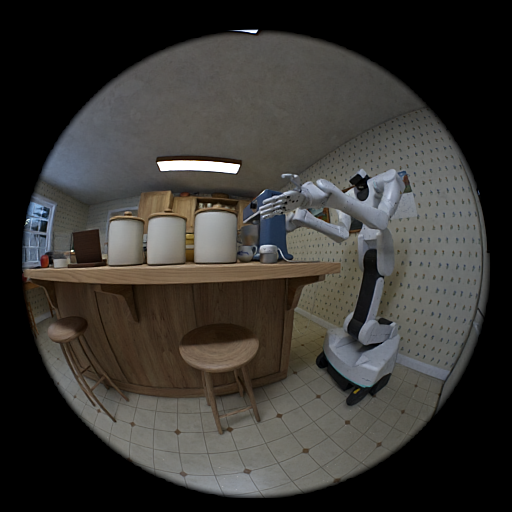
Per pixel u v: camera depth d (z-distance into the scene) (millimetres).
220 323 615
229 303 669
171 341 565
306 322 1798
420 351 417
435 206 361
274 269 404
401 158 510
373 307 579
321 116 739
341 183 1268
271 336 766
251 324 716
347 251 1322
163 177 1756
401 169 561
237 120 902
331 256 1548
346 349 717
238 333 533
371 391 423
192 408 494
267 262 448
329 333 851
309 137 1095
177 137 988
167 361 552
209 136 1097
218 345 441
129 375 442
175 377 563
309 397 607
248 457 197
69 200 772
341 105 516
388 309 840
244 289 693
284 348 797
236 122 930
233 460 169
